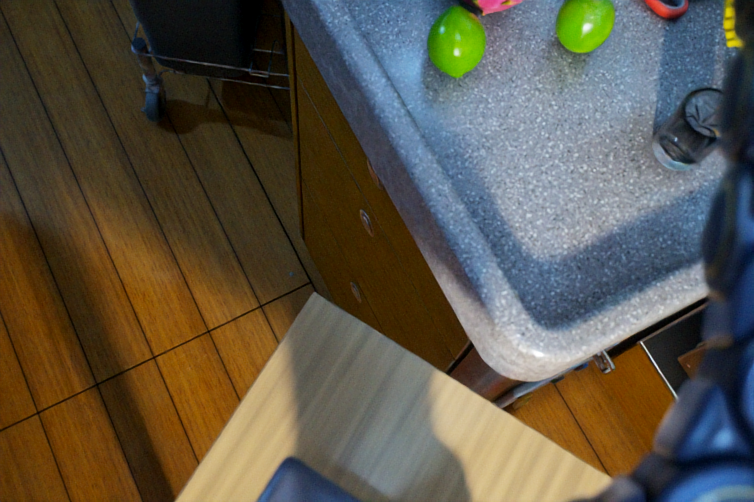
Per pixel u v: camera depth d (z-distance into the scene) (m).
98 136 1.705
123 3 1.824
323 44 0.744
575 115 0.724
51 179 1.666
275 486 0.467
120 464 1.477
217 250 1.630
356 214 1.001
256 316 1.586
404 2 0.757
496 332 0.636
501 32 0.751
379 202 0.865
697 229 0.691
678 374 1.282
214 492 0.638
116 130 1.712
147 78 1.620
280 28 1.824
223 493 0.638
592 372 1.582
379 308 1.129
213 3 1.393
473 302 0.657
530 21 0.757
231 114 1.741
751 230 0.269
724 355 0.283
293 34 0.913
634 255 0.679
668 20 0.765
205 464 0.645
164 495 1.462
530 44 0.748
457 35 0.683
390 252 0.918
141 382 1.530
